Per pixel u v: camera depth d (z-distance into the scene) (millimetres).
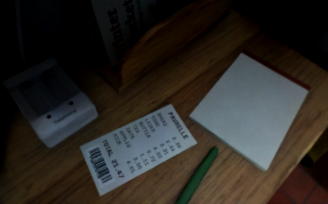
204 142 275
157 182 247
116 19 264
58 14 314
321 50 1367
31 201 229
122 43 290
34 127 240
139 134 273
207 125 279
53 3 298
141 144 267
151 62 305
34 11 289
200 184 249
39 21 302
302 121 300
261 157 262
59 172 245
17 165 246
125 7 264
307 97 320
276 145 271
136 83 312
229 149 273
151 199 238
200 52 350
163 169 255
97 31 264
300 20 1073
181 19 289
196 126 285
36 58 322
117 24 269
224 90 307
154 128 279
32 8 284
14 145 257
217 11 352
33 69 277
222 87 310
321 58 1382
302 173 1091
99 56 294
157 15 308
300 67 349
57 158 253
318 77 341
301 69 347
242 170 261
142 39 264
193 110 296
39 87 272
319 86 332
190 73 327
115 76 300
